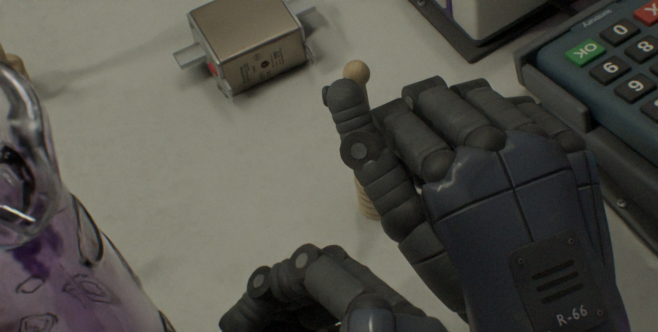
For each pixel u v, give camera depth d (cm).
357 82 64.2
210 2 78.4
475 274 57.7
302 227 72.7
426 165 58.2
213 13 77.8
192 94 78.5
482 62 77.7
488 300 57.7
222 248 72.5
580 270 58.3
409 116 60.7
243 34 76.7
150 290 71.5
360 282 47.6
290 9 77.5
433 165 57.9
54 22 82.7
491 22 76.8
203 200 74.3
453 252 57.9
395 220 59.2
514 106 61.2
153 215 74.1
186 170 75.6
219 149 76.2
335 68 78.5
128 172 75.9
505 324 57.5
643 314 67.9
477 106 61.6
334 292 47.6
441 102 60.9
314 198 73.7
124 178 75.7
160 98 78.6
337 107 59.1
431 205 58.1
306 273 49.0
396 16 80.3
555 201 58.4
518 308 57.4
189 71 79.5
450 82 77.2
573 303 57.8
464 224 57.5
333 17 80.7
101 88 79.5
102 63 80.5
